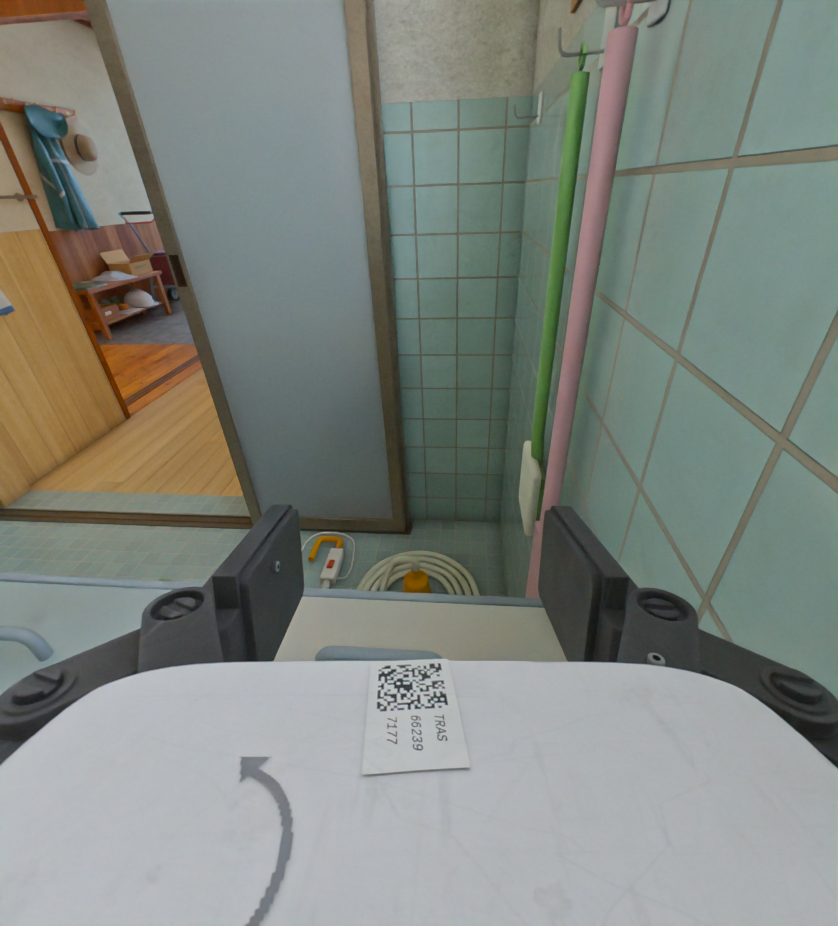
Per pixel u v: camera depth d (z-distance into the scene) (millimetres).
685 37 254
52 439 1810
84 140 3438
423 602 423
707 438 225
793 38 170
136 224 4150
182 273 1032
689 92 248
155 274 3944
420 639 388
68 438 1883
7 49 2964
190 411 2267
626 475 334
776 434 175
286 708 51
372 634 394
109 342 3414
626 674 58
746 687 71
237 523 1480
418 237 1008
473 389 1199
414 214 983
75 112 3486
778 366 175
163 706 52
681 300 254
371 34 795
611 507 367
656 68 293
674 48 267
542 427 596
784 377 171
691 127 246
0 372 1602
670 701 54
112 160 3857
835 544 147
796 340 166
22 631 369
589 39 456
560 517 118
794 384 166
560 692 55
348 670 58
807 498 159
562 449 460
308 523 1422
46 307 1775
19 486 1649
